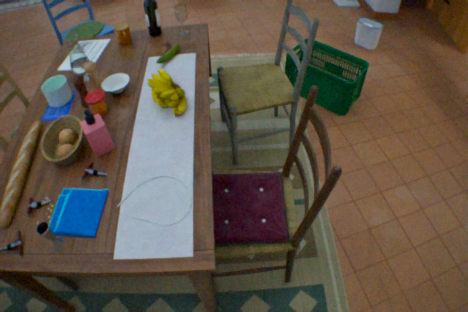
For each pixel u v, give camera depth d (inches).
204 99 52.04
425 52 113.83
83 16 144.49
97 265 34.73
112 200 40.38
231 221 50.12
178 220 38.21
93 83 53.03
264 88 72.30
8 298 59.49
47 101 54.39
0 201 40.61
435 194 72.66
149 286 62.01
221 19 131.07
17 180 40.95
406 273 60.90
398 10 138.24
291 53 70.16
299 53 96.70
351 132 86.78
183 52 61.50
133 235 37.07
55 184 42.28
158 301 60.02
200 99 52.09
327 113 91.83
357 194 74.03
